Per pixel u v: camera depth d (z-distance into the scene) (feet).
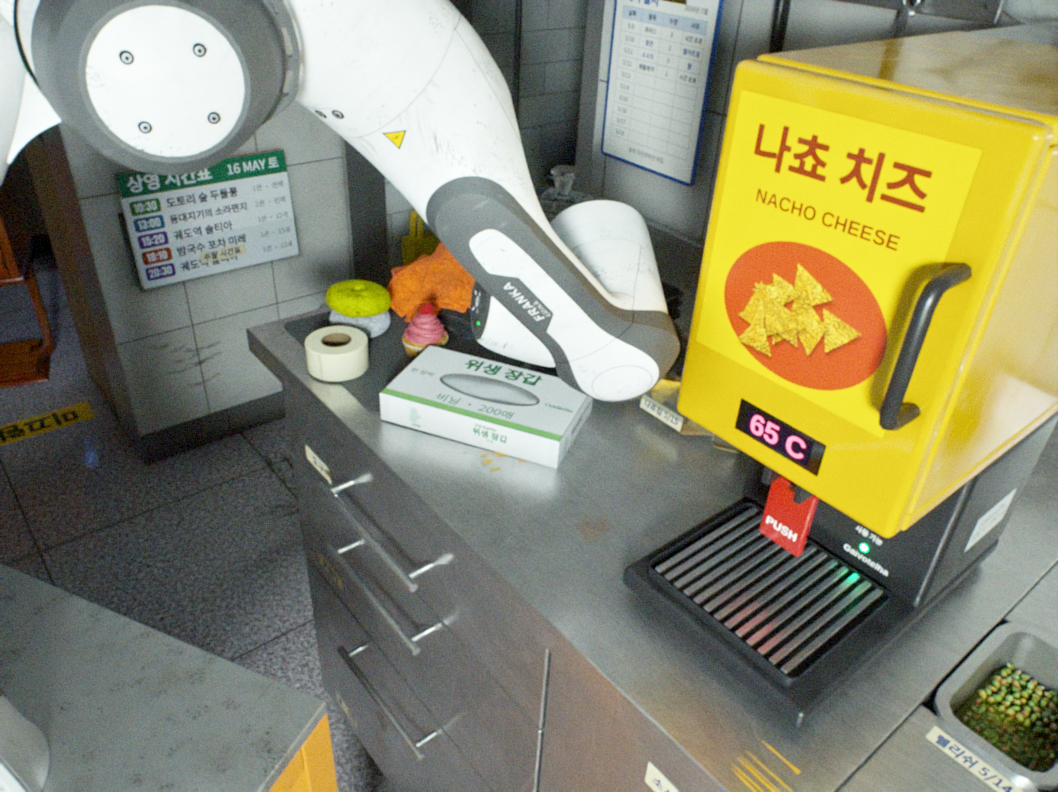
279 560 6.736
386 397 3.318
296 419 4.037
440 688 3.623
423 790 4.290
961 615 2.622
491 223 1.720
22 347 9.229
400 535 3.432
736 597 2.476
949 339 1.643
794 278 1.885
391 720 3.888
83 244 6.718
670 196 4.609
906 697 2.340
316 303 8.132
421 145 1.657
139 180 6.499
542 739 3.001
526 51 8.404
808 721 2.185
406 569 3.499
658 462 3.242
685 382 2.272
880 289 1.725
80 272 7.267
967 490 2.217
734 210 1.958
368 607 4.065
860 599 2.494
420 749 4.115
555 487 3.075
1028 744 2.389
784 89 1.758
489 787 3.540
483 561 2.743
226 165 6.892
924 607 2.504
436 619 3.407
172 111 1.215
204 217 6.937
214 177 6.865
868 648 2.344
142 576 6.511
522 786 3.241
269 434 8.227
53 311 10.219
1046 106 1.524
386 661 4.106
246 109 1.296
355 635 4.386
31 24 1.231
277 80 1.344
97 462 7.710
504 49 8.221
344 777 5.150
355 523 3.429
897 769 2.144
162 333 7.244
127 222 6.564
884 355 1.766
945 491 2.037
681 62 4.174
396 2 1.496
